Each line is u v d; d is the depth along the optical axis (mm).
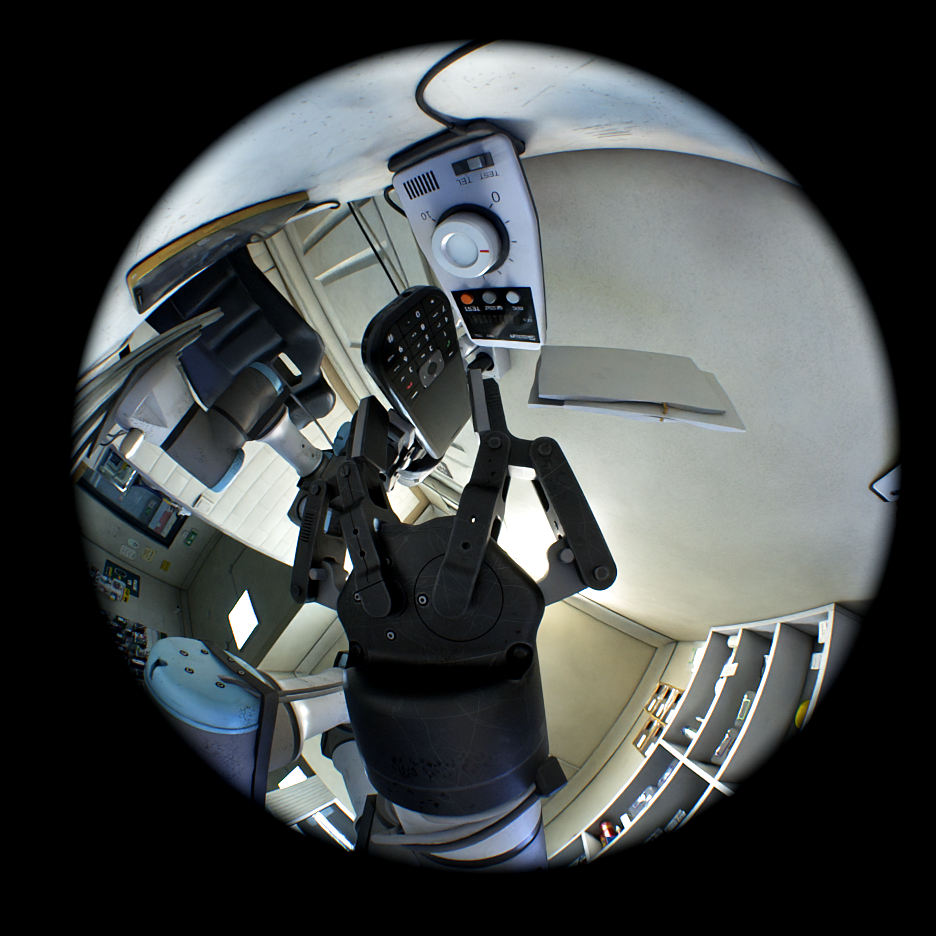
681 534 456
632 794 283
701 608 624
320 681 154
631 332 258
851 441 89
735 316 153
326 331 889
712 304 165
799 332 103
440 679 53
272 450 948
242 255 267
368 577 72
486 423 99
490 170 100
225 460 238
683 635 969
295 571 83
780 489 216
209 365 411
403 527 87
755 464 235
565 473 85
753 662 377
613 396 166
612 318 261
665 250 159
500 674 60
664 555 559
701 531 404
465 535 76
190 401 180
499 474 88
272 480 989
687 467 337
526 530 1123
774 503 235
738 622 512
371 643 69
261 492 948
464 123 66
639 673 1128
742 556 351
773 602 333
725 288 142
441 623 71
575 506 79
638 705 952
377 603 68
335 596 84
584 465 521
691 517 402
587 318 283
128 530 1075
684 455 328
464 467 1172
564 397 177
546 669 1319
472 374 111
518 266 175
